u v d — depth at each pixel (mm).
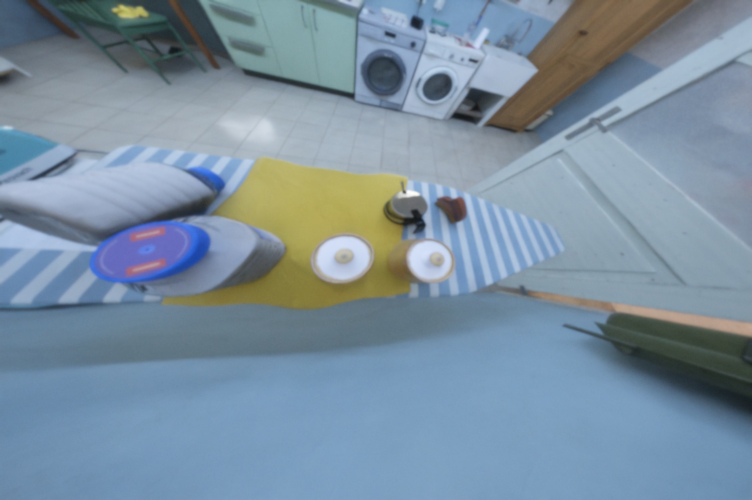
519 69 1751
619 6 1367
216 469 155
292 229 336
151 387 251
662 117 1587
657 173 618
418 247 283
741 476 159
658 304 610
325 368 306
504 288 1271
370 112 2089
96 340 388
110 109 1316
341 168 1524
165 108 1437
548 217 956
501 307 795
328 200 387
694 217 550
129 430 188
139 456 163
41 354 328
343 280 234
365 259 255
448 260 286
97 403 221
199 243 154
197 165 362
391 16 1565
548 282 944
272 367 305
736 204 1267
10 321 487
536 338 457
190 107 1502
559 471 159
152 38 1891
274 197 362
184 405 221
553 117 2652
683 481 154
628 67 1941
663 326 375
